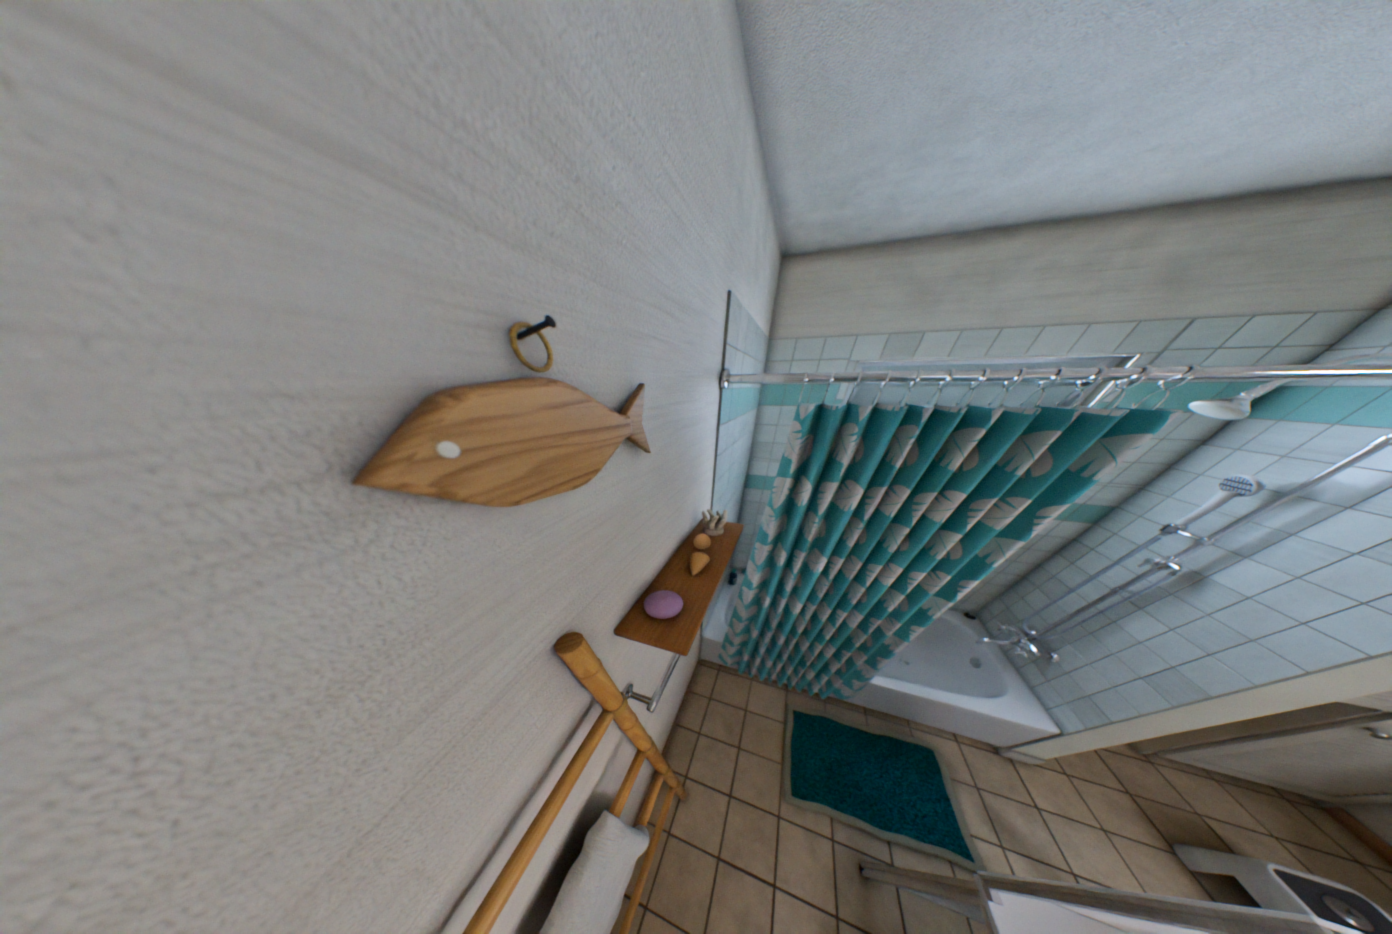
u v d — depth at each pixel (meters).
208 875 0.124
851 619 0.983
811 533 0.783
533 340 0.201
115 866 0.103
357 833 0.176
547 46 0.163
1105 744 1.051
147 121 0.078
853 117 0.467
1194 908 0.345
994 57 0.383
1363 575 0.633
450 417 0.147
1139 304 0.807
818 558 0.844
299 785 0.144
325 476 0.126
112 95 0.074
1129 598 0.968
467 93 0.137
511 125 0.157
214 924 0.129
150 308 0.085
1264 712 0.764
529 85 0.160
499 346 0.181
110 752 0.096
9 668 0.080
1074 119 0.472
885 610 0.893
